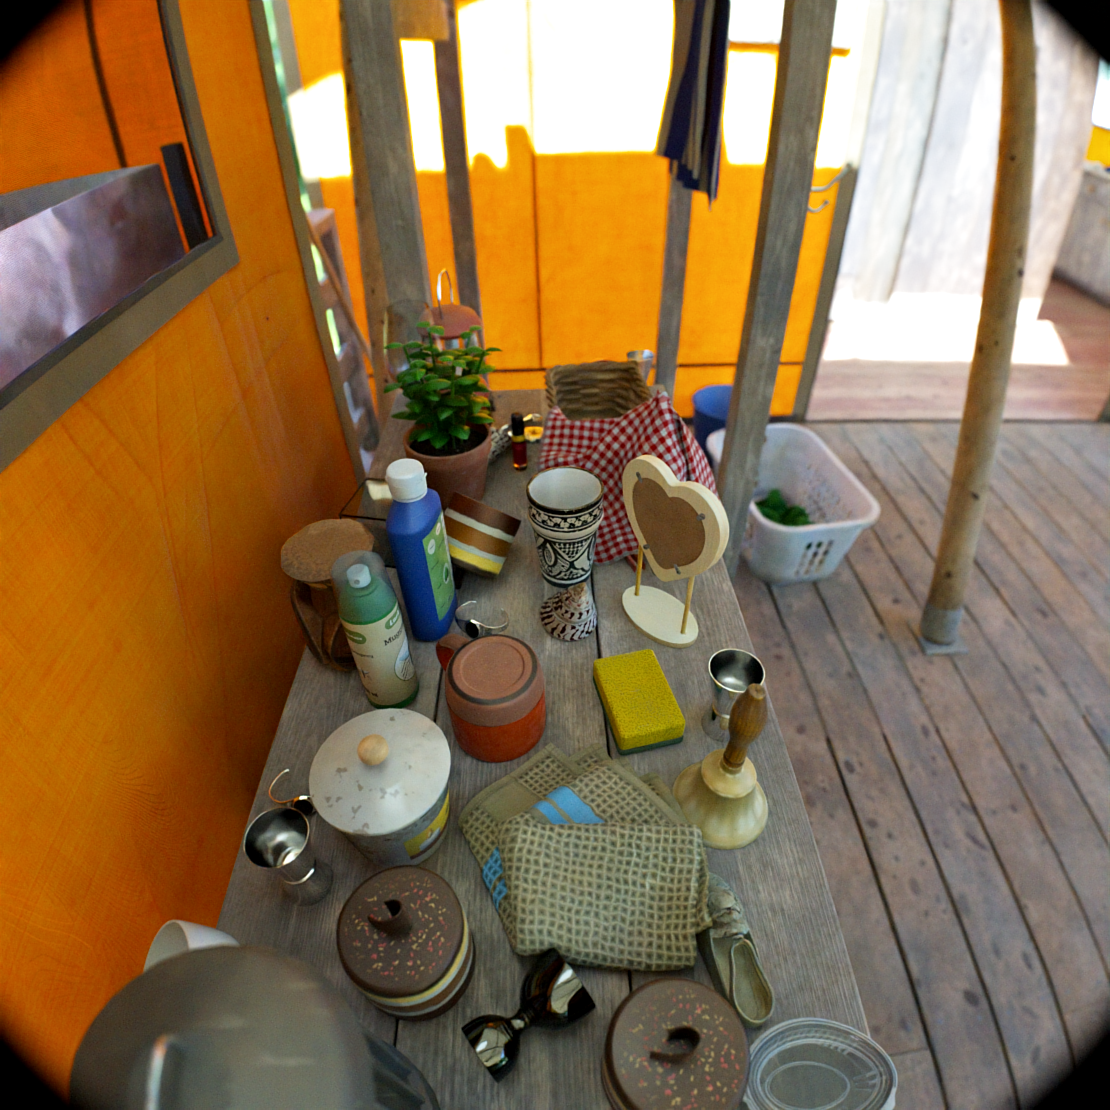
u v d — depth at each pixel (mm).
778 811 530
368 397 2529
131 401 543
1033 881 1258
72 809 447
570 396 1043
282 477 883
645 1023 352
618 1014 356
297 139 2018
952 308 3620
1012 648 1766
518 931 423
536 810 499
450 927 397
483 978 437
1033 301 3575
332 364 1090
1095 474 2446
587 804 506
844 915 1245
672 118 1314
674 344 2132
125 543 534
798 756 1538
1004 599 1921
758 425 1298
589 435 867
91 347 484
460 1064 394
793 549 1863
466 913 473
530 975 405
